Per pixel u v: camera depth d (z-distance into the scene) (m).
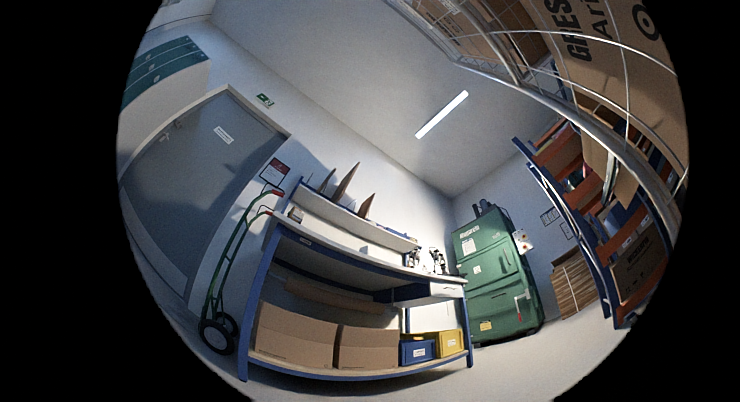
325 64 2.414
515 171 3.199
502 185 3.289
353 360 0.401
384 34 2.192
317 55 2.312
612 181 0.280
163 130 0.512
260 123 1.754
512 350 0.625
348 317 1.044
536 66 0.361
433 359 0.588
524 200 2.689
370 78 2.596
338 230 1.650
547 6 0.134
